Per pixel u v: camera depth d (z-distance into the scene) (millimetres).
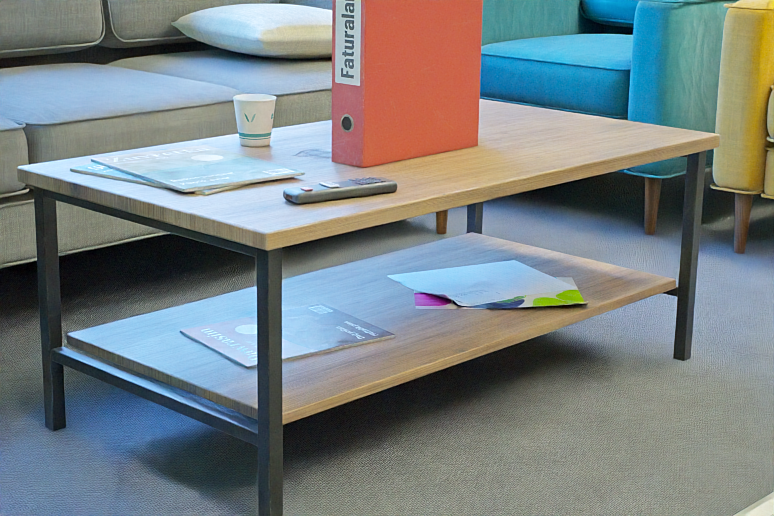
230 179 2054
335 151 2237
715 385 2533
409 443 2244
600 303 2461
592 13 4185
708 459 2203
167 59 3371
